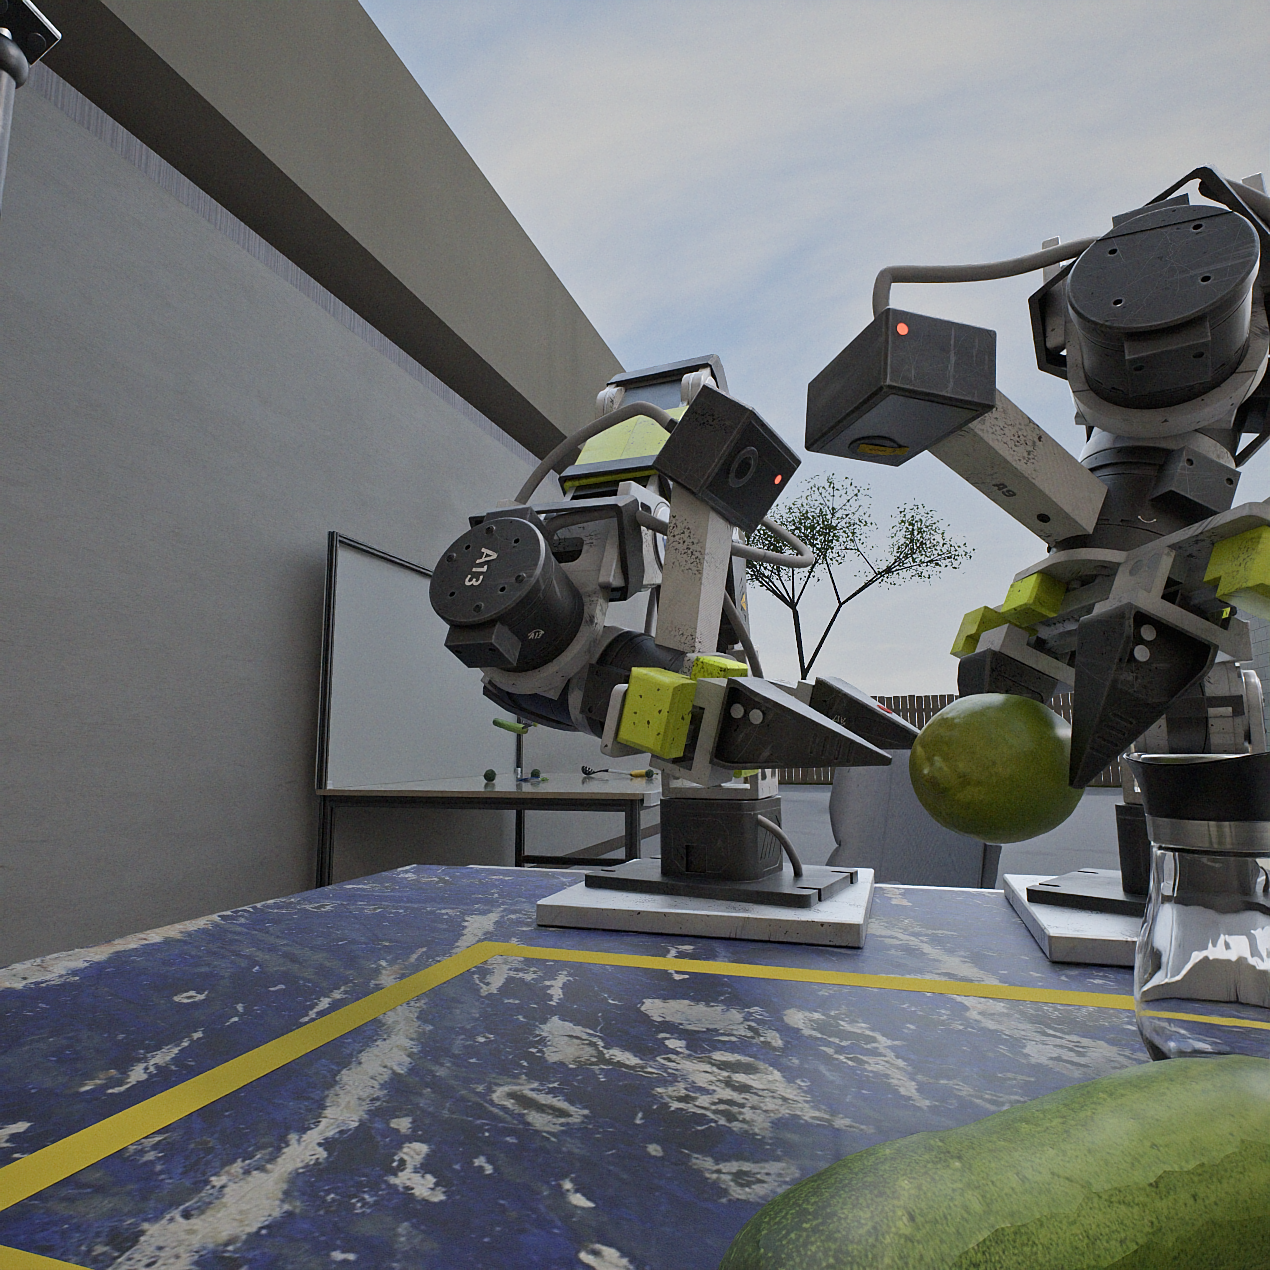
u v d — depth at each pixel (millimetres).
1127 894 523
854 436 324
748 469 374
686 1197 222
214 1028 358
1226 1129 176
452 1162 242
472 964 459
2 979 436
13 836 2155
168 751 2628
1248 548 255
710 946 498
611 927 539
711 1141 253
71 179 2406
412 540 4049
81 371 2406
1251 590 248
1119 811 536
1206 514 306
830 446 336
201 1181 232
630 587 388
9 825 2147
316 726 3307
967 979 425
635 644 382
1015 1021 361
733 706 306
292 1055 325
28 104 2293
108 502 2469
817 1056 322
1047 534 336
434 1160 243
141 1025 363
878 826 1673
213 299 2902
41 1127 266
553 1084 297
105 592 2444
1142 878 519
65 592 2325
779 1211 153
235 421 2973
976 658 361
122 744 2473
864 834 1640
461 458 4565
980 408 292
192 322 2808
